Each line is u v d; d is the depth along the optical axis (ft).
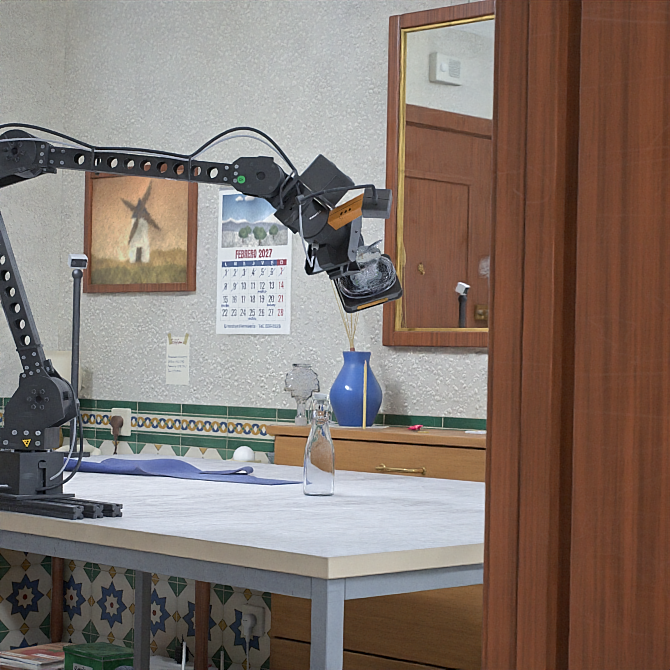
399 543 7.604
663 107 3.569
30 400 8.766
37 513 8.563
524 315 3.954
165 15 16.681
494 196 4.099
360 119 14.837
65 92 17.761
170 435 16.479
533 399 3.930
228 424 15.910
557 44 3.909
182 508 9.133
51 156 8.863
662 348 3.555
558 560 3.918
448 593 12.806
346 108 14.957
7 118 17.272
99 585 17.173
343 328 14.917
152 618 16.595
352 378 14.047
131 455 13.921
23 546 8.631
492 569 4.051
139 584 14.078
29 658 16.179
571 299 3.911
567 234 3.923
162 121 16.673
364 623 13.389
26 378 8.800
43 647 16.804
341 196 8.700
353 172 14.880
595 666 3.665
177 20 16.554
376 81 14.717
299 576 7.182
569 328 3.913
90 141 17.450
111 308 17.148
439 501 9.959
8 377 17.300
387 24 14.645
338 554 7.120
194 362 16.260
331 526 8.317
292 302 15.363
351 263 8.933
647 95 3.600
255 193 8.677
